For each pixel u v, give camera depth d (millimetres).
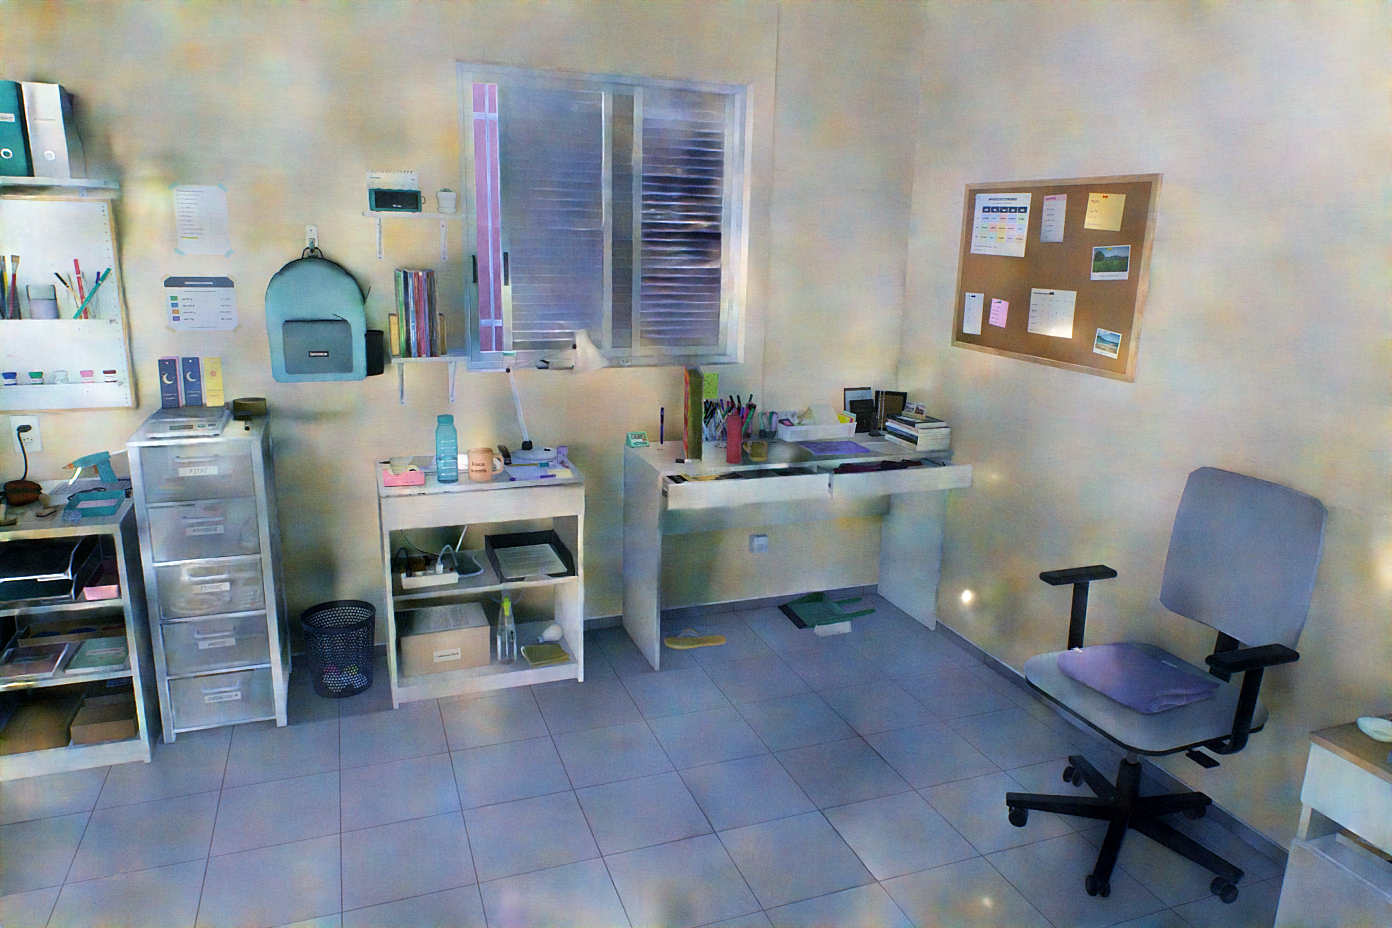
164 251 2952
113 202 2874
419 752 2876
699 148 3600
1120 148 2808
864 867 2408
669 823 2565
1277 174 2348
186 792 2647
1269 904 2312
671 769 2821
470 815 2578
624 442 3644
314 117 3010
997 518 3451
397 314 3135
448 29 3086
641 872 2368
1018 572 3361
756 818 2597
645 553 3453
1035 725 3130
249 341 3098
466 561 3361
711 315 3774
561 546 3401
